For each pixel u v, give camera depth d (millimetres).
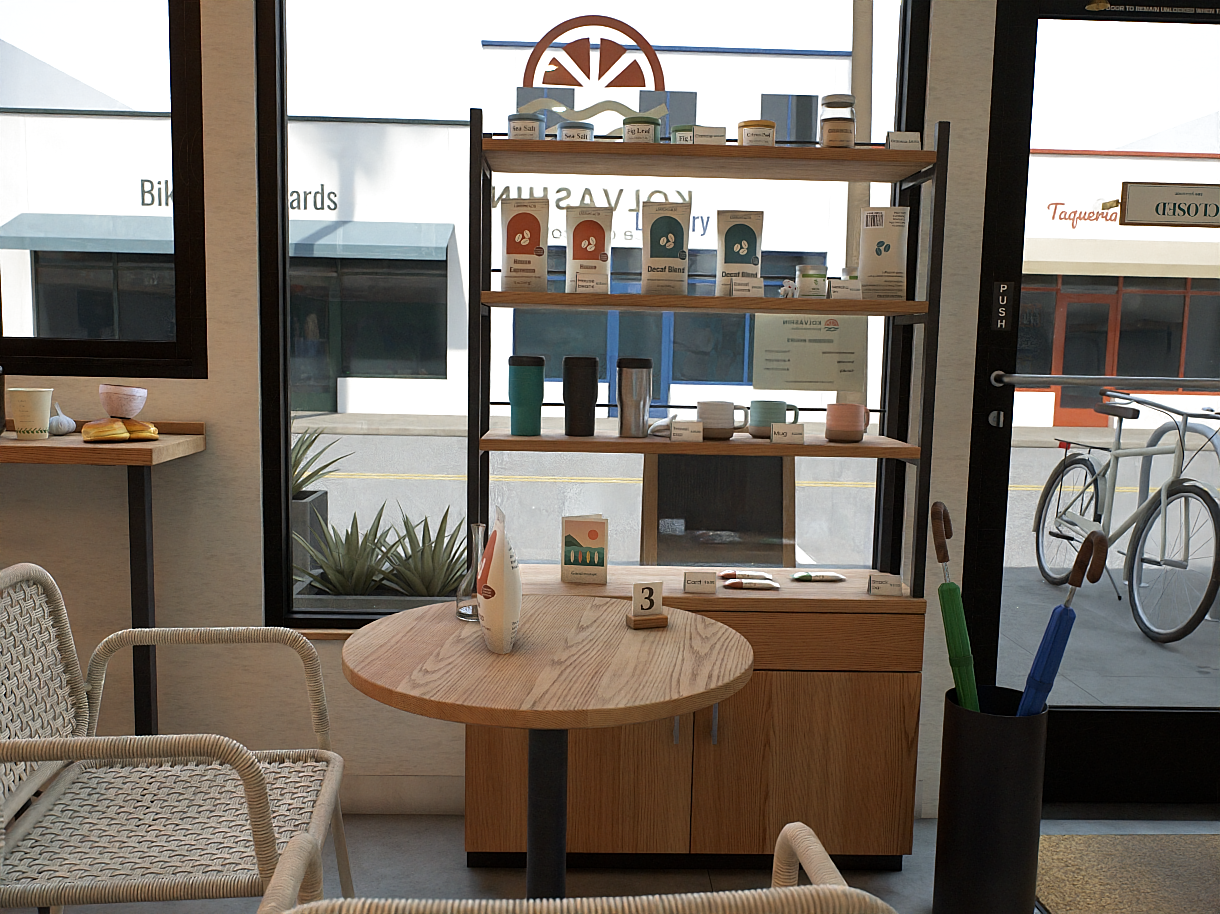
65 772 1804
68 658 1847
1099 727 2818
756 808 2372
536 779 1597
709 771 2359
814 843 1134
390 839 2571
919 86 2566
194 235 2559
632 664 1496
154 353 2642
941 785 2228
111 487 2601
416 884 2362
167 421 2559
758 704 2345
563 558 2430
